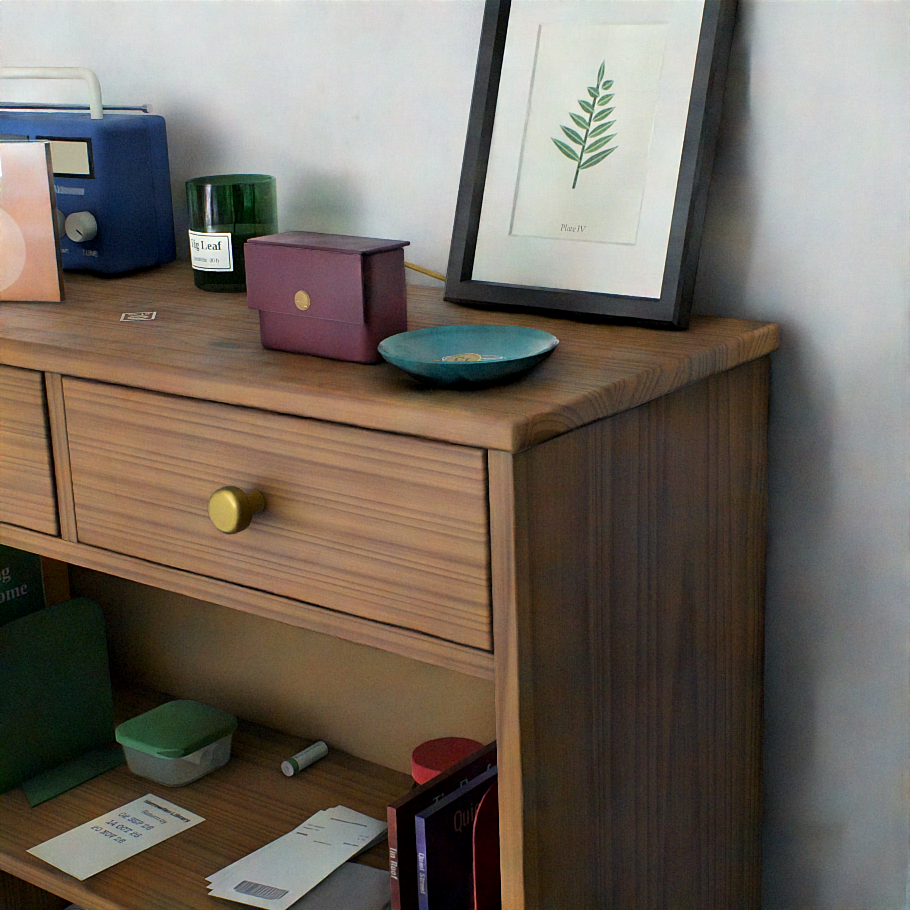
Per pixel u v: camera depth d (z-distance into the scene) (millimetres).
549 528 964
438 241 1335
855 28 1080
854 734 1203
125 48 1507
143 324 1207
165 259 1441
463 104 1288
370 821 1370
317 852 1325
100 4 1514
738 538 1151
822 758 1224
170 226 1440
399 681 1443
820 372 1152
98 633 1513
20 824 1398
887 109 1079
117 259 1396
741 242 1167
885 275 1106
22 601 1495
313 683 1512
